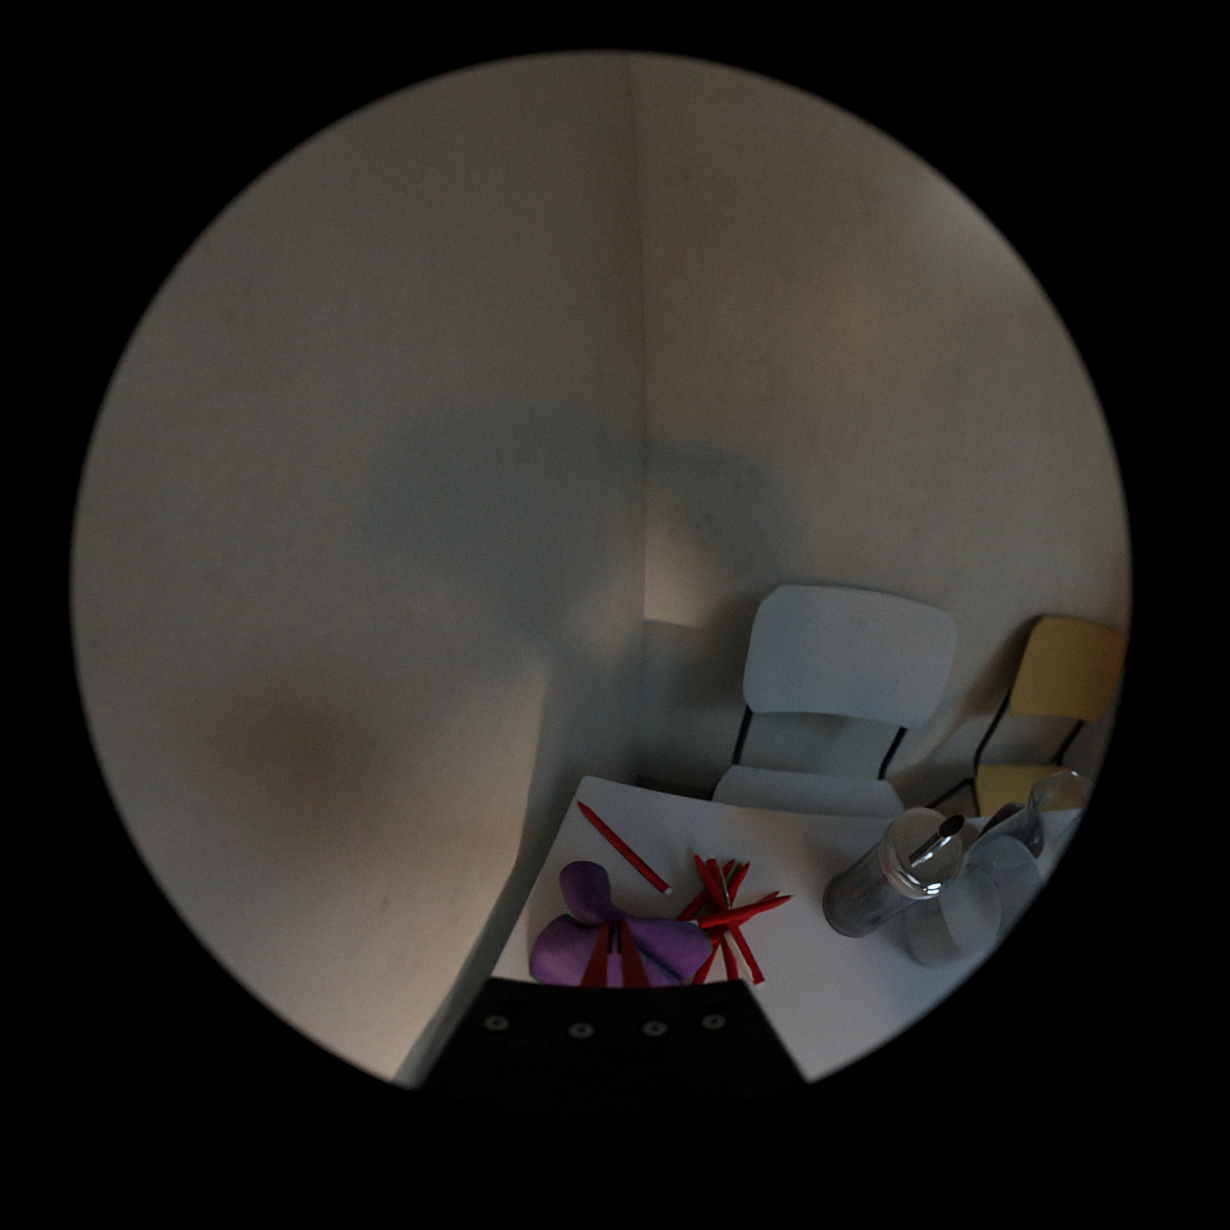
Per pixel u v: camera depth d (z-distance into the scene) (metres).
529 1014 0.063
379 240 0.112
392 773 0.179
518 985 0.077
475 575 0.241
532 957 0.239
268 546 0.108
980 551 0.505
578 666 0.456
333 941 0.122
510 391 0.242
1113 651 0.381
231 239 0.056
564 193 0.236
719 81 0.258
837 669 0.606
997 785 0.521
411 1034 0.160
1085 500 0.356
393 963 0.161
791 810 0.616
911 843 0.191
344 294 0.109
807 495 0.589
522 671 0.320
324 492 0.128
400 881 0.179
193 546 0.079
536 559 0.320
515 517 0.278
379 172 0.093
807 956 0.222
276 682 0.114
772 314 0.466
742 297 0.467
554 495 0.334
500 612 0.276
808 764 0.887
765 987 0.206
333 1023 0.101
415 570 0.188
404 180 0.107
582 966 0.179
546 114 0.171
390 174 0.098
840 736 0.810
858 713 0.606
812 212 0.355
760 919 0.264
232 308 0.069
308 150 0.060
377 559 0.162
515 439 0.260
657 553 0.734
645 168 0.387
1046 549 0.436
